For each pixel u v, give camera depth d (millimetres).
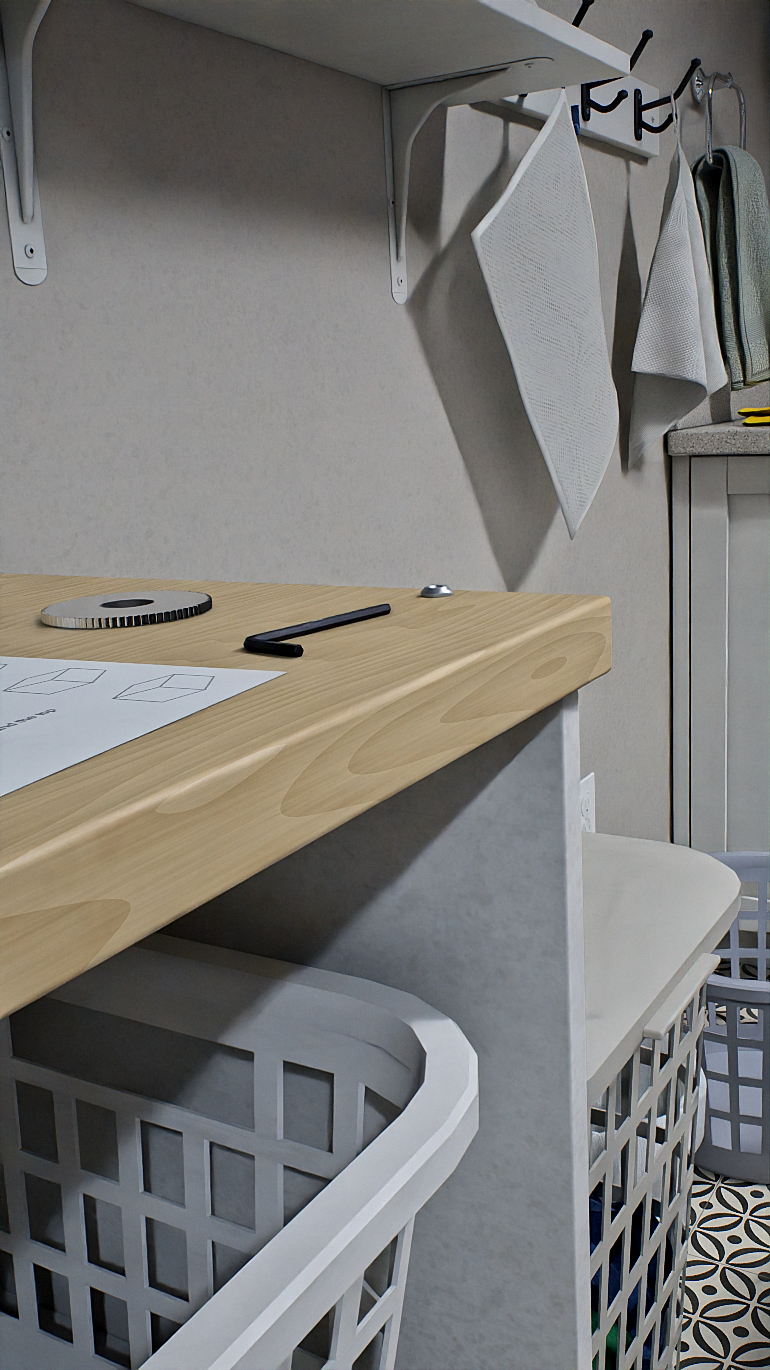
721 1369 1342
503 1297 603
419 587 1378
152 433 1001
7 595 615
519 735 534
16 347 878
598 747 1861
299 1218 416
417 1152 449
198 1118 620
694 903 918
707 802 2121
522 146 1516
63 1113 667
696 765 2117
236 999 599
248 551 1116
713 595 2040
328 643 457
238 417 1091
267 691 388
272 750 330
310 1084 635
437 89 1229
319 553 1210
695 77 1995
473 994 574
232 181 1063
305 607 536
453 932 572
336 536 1233
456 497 1436
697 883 952
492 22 1044
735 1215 1584
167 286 1004
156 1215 640
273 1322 374
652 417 1819
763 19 2305
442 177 1359
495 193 1465
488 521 1508
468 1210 602
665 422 1822
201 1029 613
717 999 1561
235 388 1085
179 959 615
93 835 275
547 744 528
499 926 559
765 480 1961
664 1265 1047
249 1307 377
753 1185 1641
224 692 389
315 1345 673
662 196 1928
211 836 310
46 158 889
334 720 355
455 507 1436
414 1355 639
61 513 924
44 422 904
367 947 598
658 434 1822
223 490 1081
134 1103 640
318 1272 394
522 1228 589
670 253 1744
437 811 562
